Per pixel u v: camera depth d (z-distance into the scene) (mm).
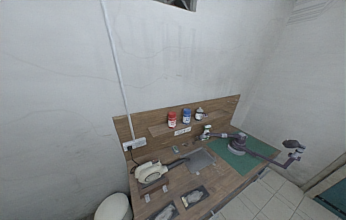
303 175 1328
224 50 940
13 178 632
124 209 919
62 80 538
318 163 1197
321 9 977
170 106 943
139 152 996
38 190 734
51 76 513
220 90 1170
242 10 841
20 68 458
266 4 926
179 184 796
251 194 1305
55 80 526
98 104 665
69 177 799
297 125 1279
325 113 1082
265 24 1031
